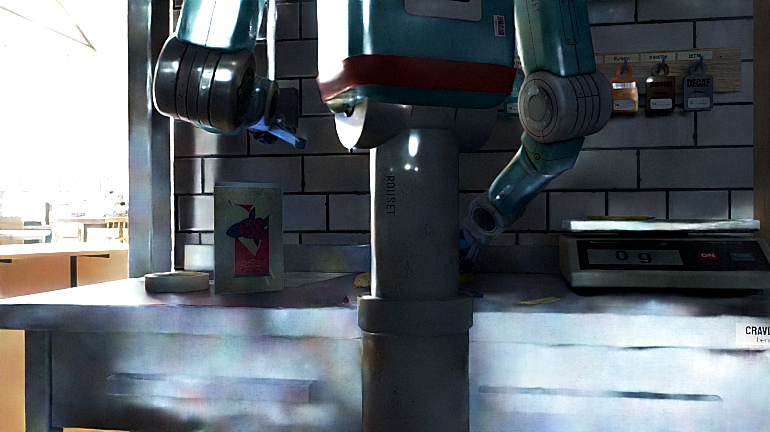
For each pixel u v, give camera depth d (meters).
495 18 0.697
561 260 1.367
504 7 0.702
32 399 1.089
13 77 16.733
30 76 16.655
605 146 1.537
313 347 1.014
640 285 1.105
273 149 1.668
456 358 0.701
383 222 0.707
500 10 0.700
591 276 1.118
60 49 16.425
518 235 1.570
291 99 1.624
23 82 16.688
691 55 1.485
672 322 0.888
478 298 1.080
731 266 1.096
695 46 1.504
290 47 1.659
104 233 12.767
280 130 0.949
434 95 0.681
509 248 1.544
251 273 1.160
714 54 1.477
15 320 1.049
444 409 0.693
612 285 1.113
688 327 0.885
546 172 0.846
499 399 0.935
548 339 0.915
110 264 2.941
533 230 1.565
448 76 0.676
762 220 1.841
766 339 0.869
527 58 0.817
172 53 0.658
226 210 1.138
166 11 1.568
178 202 1.710
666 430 0.931
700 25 1.502
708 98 1.450
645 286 1.104
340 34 0.679
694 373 0.925
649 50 1.501
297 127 1.650
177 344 1.050
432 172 0.697
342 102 0.711
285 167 1.663
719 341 0.879
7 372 2.617
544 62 0.793
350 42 0.659
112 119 16.298
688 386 0.926
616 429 0.942
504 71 0.700
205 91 0.658
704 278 1.089
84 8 15.198
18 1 15.178
